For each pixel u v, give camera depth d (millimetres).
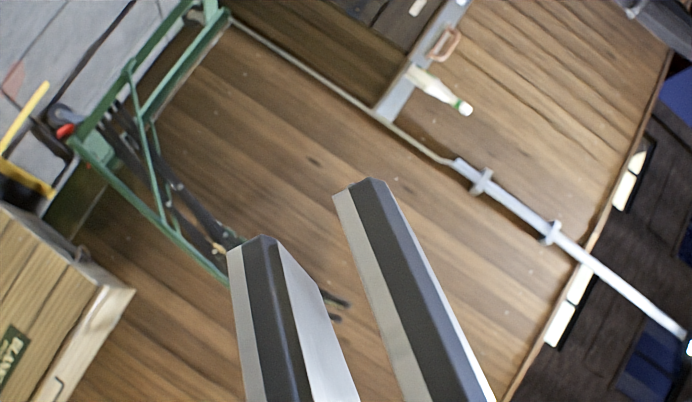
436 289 81
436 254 2421
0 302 1464
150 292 2206
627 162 2631
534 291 2469
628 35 2772
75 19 1528
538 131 2585
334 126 2422
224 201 2312
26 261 1498
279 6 2097
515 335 2425
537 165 2552
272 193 2345
